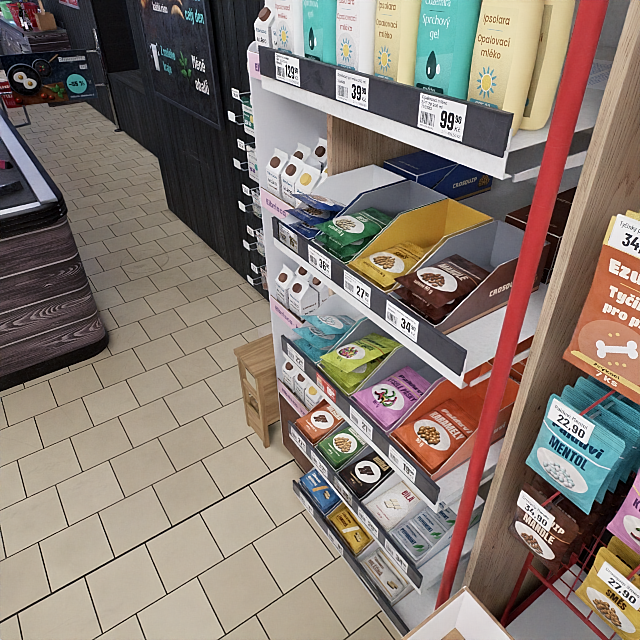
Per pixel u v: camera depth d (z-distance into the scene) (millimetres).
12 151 2733
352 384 1062
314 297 1639
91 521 1912
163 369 2582
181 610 1654
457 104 555
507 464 934
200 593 1696
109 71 5504
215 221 3316
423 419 975
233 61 2380
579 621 1443
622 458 672
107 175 4722
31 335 2435
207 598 1683
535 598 1509
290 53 790
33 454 2166
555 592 1193
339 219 938
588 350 626
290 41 805
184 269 3360
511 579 1407
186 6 2495
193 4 2426
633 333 572
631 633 715
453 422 968
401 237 936
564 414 627
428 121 598
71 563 1784
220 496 1990
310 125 1513
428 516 1147
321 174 1404
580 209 643
